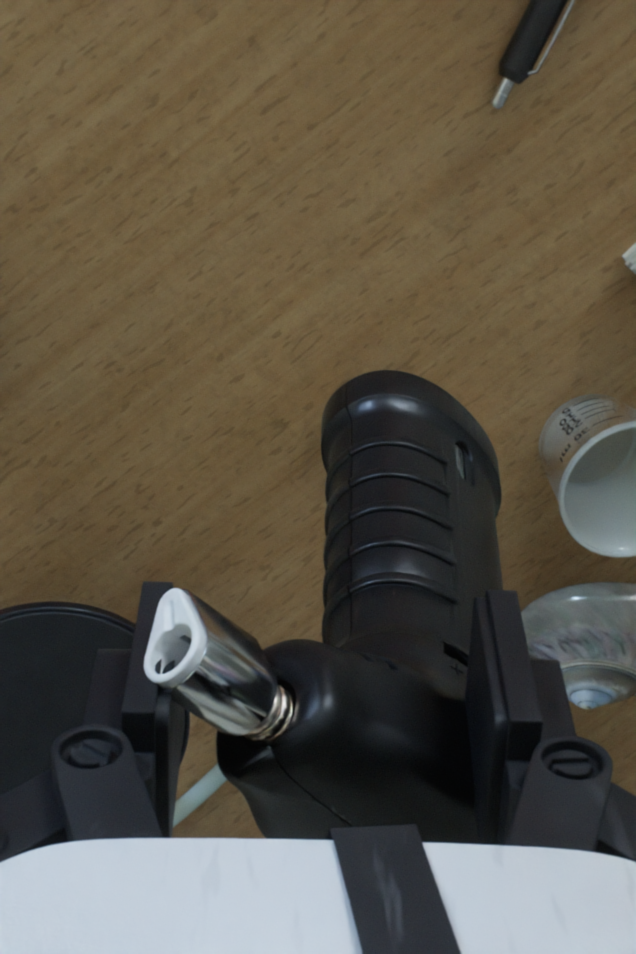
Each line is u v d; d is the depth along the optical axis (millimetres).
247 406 547
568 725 273
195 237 520
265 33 499
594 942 212
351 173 522
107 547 559
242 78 503
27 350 525
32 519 549
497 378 561
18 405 532
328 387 550
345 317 541
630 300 558
